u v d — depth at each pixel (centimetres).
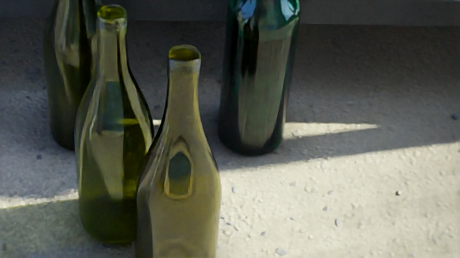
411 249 109.1
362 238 110.0
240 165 117.2
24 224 110.0
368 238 110.0
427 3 114.4
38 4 114.5
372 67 130.3
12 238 108.6
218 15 115.6
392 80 128.6
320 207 113.0
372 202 113.7
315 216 112.0
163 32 134.1
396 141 120.8
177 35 133.8
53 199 112.7
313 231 110.5
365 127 122.3
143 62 129.7
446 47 133.6
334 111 124.2
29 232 109.3
